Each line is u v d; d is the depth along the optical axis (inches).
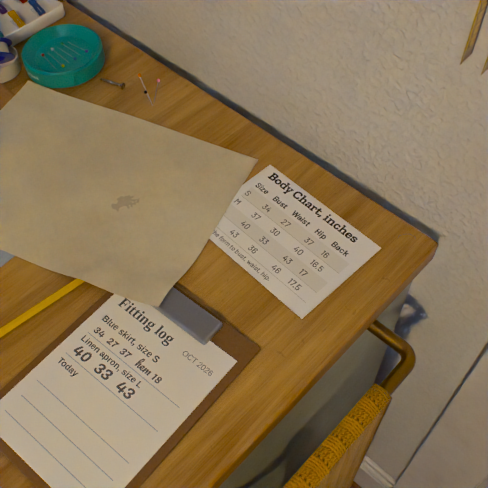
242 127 28.12
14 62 29.85
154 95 29.45
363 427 22.48
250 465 24.35
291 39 24.70
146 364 21.60
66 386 21.23
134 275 23.59
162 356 21.75
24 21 32.69
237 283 23.55
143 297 22.79
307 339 22.18
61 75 29.13
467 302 27.19
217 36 28.00
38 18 31.87
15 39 31.56
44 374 21.49
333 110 25.56
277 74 26.67
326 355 21.82
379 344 30.26
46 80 29.44
